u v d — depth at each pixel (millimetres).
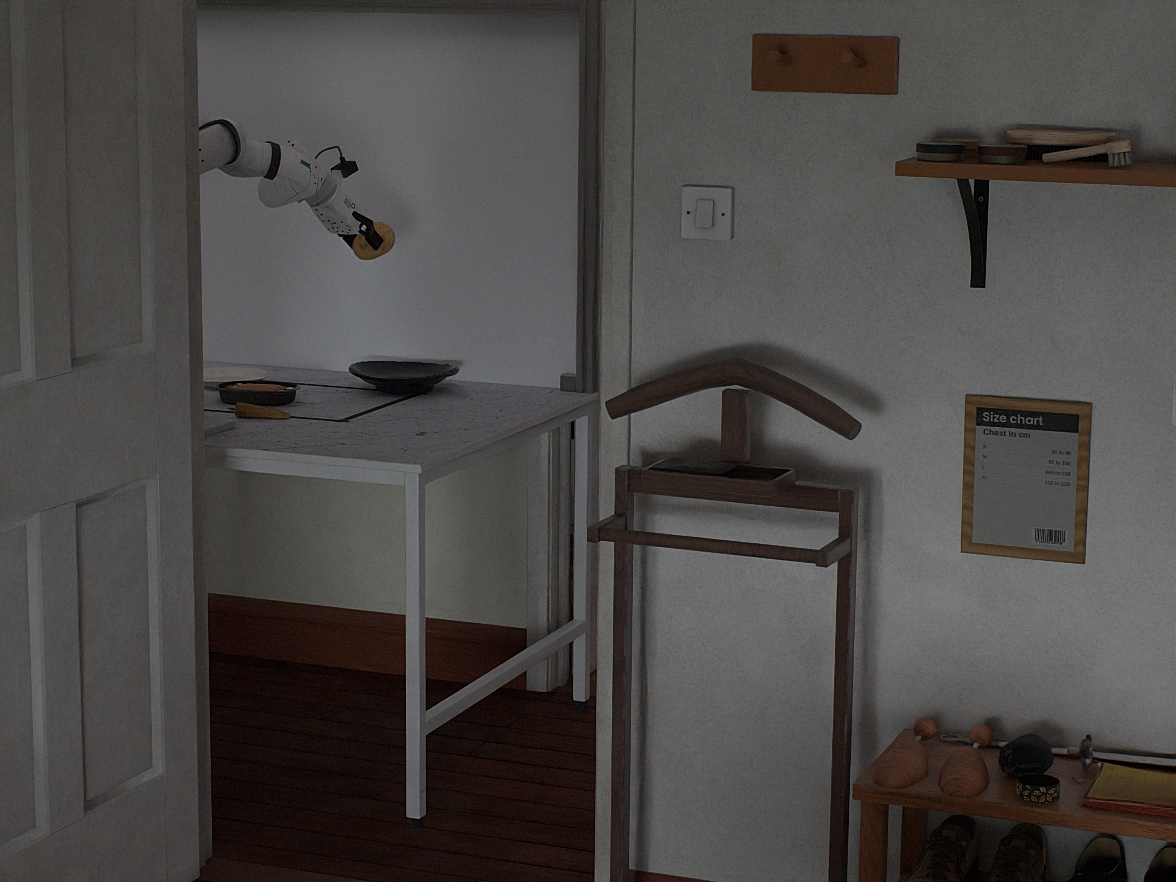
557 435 5912
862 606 4166
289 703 5877
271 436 5155
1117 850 4025
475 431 5232
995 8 3918
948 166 3785
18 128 4044
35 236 4096
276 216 5972
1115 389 3951
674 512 4261
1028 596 4059
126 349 4382
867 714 4195
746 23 4070
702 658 4288
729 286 4157
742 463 3991
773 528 4201
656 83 4143
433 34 5742
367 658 6146
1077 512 3995
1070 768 3947
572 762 5464
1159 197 3875
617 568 4106
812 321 4114
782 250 4112
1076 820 3740
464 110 5745
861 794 3858
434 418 5376
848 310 4089
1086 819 3734
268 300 6018
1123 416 3953
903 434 4090
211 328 6090
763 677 4253
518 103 5693
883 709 4184
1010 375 4009
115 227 4328
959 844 3999
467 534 6006
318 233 5938
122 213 4344
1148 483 3957
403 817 5103
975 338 4019
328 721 5742
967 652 4113
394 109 5810
